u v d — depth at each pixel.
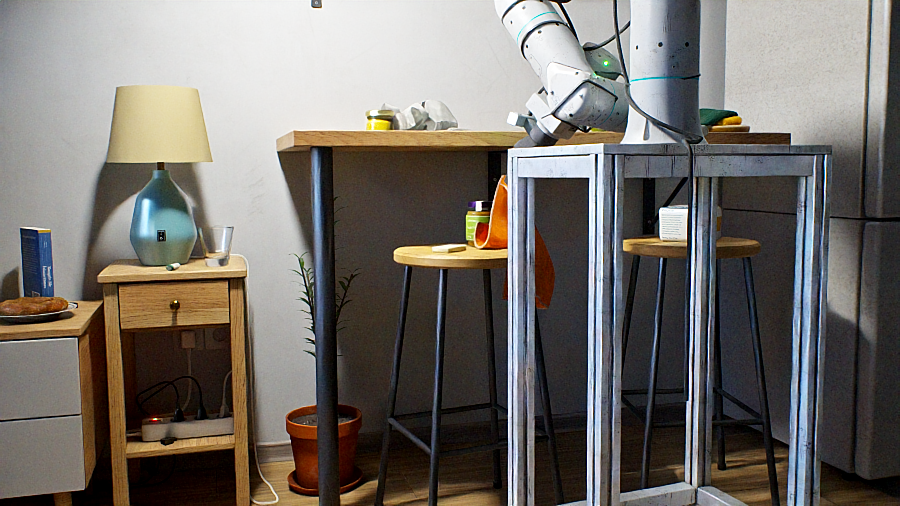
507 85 2.442
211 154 2.227
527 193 1.562
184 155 1.943
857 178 2.056
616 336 1.308
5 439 1.722
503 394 2.528
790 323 2.316
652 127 1.452
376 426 2.425
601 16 2.506
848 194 2.087
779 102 2.330
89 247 2.163
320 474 1.916
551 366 2.565
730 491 2.103
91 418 1.891
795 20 2.254
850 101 2.070
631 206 2.592
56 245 2.140
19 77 2.082
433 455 1.710
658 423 1.909
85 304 2.055
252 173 2.261
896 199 2.003
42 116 2.104
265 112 2.256
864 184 2.050
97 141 2.145
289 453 2.351
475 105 2.421
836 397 2.152
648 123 1.460
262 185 2.272
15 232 2.111
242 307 1.949
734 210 2.553
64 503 1.814
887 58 1.960
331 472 1.912
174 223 1.987
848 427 2.114
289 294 2.319
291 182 2.293
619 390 1.319
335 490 1.921
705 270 1.734
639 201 2.598
